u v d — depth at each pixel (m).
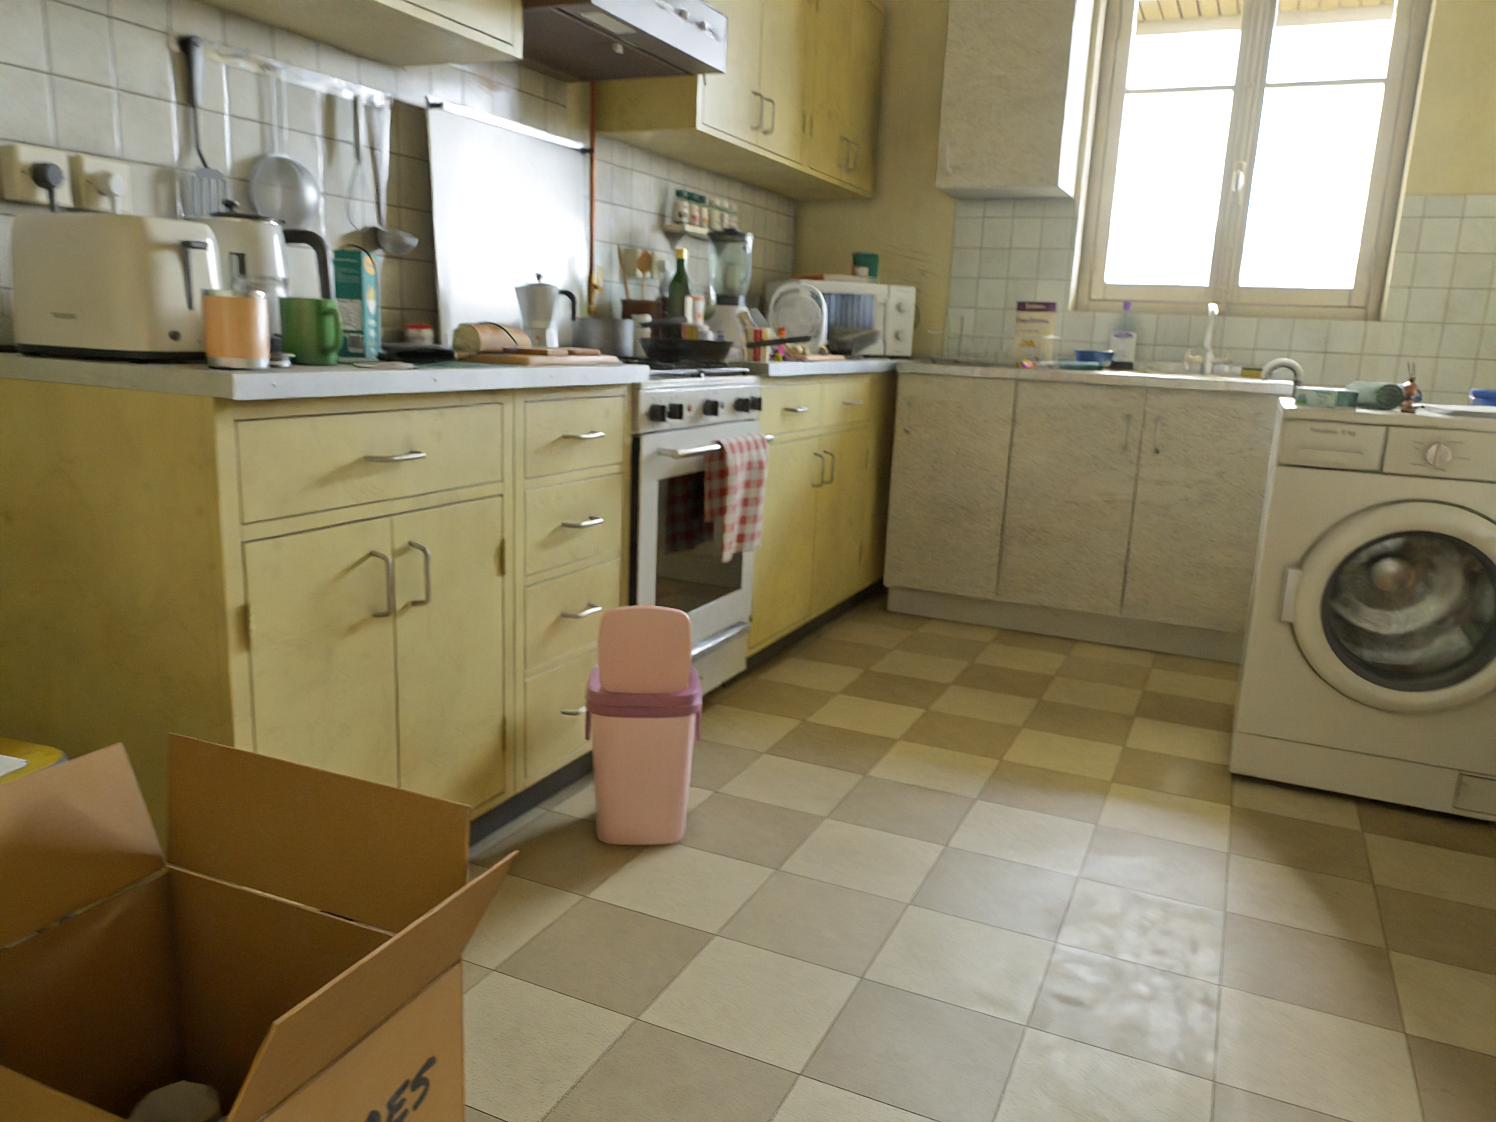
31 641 1.578
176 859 1.205
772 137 3.280
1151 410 3.344
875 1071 1.451
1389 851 2.168
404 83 2.331
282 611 1.477
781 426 2.966
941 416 3.620
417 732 1.761
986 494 3.604
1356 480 2.285
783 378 2.936
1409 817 2.334
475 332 1.993
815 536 3.316
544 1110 1.352
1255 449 3.242
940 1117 1.371
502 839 2.052
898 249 4.167
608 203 3.096
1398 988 1.697
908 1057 1.482
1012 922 1.839
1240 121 3.714
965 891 1.936
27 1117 0.857
